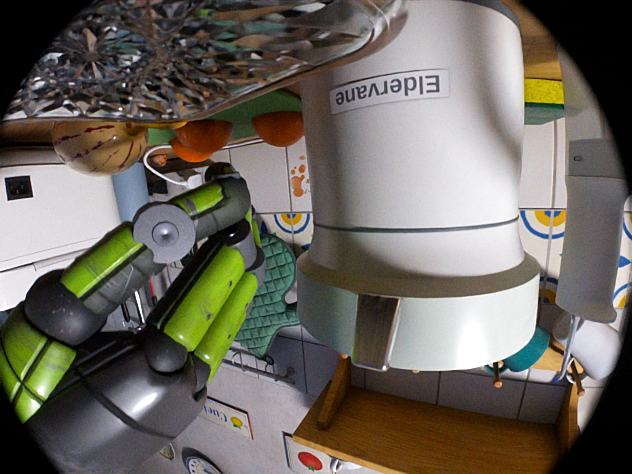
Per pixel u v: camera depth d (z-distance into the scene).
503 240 0.144
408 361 0.139
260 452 0.877
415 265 0.140
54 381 0.063
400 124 0.129
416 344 0.137
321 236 0.181
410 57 0.119
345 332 0.155
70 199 0.347
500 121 0.127
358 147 0.141
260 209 0.634
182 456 1.171
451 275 0.136
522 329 0.141
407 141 0.130
